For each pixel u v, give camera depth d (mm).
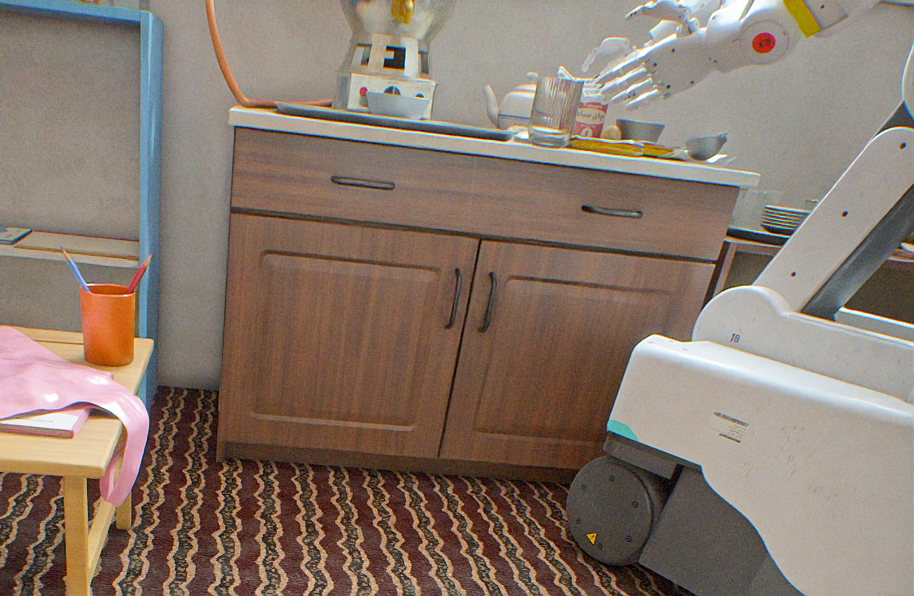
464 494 1688
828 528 1154
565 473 1785
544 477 1787
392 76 1518
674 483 1457
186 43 1729
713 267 1540
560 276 1532
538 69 1790
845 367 1223
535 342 1590
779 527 1185
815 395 1147
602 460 1429
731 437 1222
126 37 1708
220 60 1492
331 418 1645
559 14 1742
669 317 1582
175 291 1972
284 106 1398
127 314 1143
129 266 1701
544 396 1645
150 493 1534
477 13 1733
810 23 1072
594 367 1622
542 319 1569
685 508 1289
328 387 1610
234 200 1436
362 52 1755
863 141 1898
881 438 1107
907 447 1094
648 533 1375
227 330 1545
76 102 1760
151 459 1671
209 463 1685
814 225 1250
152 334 1877
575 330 1584
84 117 1775
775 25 1080
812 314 1315
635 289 1553
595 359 1614
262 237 1468
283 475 1673
